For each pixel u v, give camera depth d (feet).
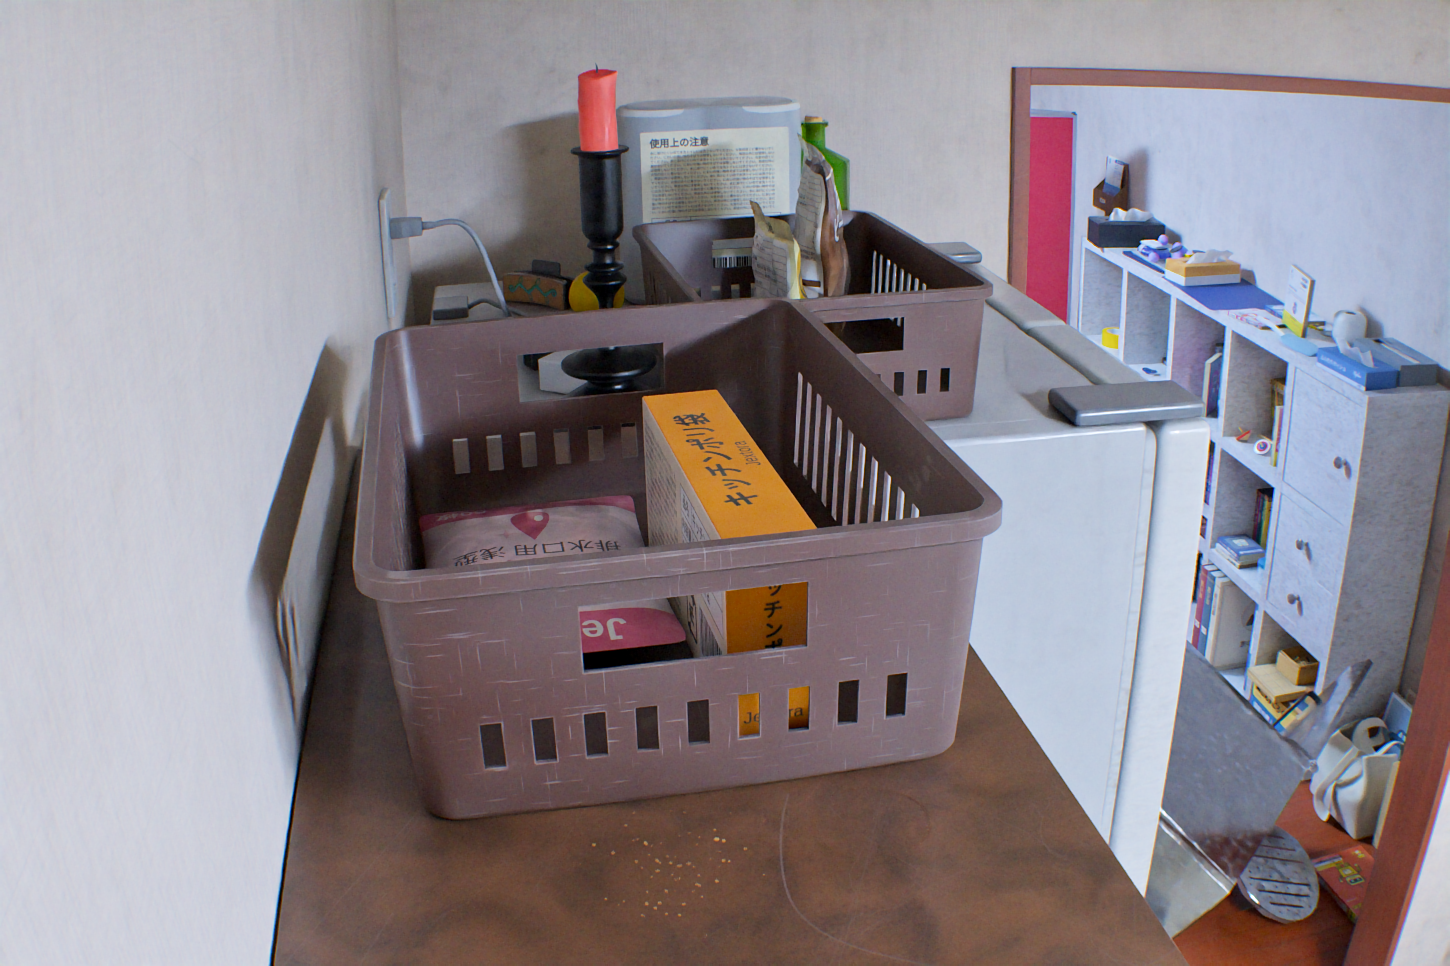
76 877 0.918
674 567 1.734
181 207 1.499
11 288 0.907
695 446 2.267
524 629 1.747
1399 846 8.641
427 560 2.494
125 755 1.103
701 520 2.056
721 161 5.043
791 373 2.836
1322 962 9.884
